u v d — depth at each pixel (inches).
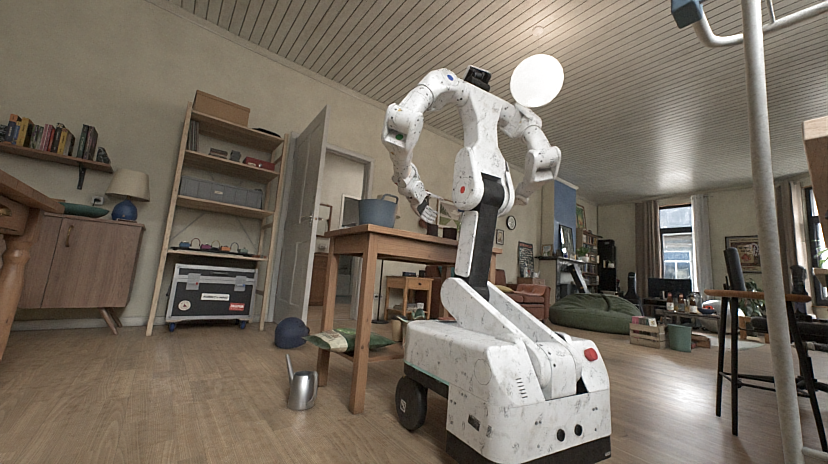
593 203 331.44
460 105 54.93
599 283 312.16
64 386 54.68
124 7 110.89
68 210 88.18
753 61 13.78
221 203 107.09
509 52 127.85
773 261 13.43
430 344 42.59
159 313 110.84
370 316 52.42
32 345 78.27
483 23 114.65
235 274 109.57
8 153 93.53
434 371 40.99
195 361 71.55
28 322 93.48
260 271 131.35
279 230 136.47
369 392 59.77
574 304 200.05
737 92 144.61
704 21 16.99
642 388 75.76
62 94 100.60
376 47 130.37
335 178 241.90
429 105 48.30
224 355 77.76
